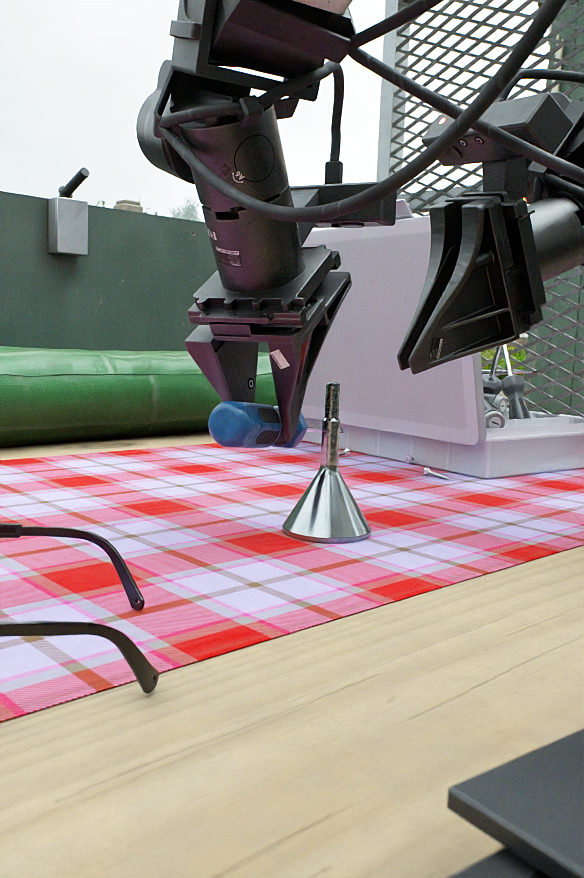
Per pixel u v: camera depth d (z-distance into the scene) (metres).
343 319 0.916
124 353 1.029
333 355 0.947
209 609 0.407
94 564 0.477
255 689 0.320
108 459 0.858
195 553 0.509
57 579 0.447
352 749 0.277
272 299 0.496
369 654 0.360
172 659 0.344
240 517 0.612
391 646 0.370
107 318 1.129
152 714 0.296
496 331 0.587
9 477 0.737
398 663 0.351
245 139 0.455
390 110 1.397
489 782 0.193
